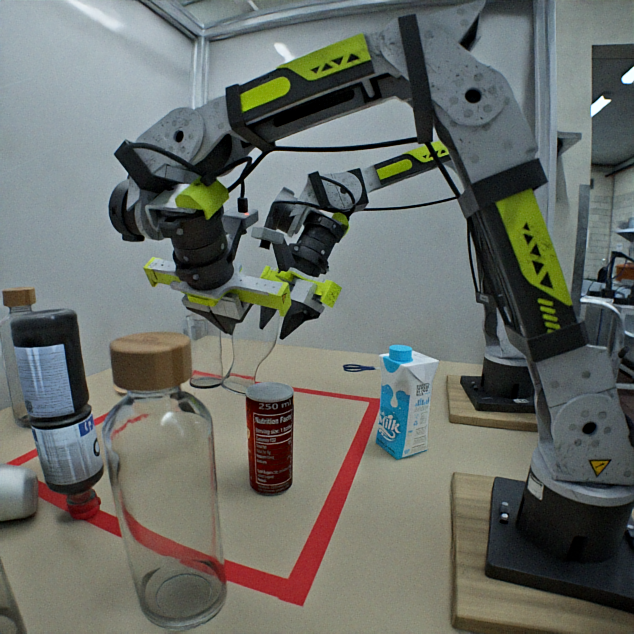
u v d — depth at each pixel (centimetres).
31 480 33.2
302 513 38.2
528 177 23.4
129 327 88.1
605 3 118.0
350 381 78.7
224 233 38.3
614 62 219.3
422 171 60.1
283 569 30.5
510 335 30.8
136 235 38.6
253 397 39.2
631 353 324.7
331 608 26.4
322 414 62.8
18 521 32.6
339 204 55.6
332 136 92.5
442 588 27.9
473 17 22.8
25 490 32.1
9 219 56.5
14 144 55.0
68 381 31.4
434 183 86.7
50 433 30.8
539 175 23.4
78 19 61.3
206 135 31.3
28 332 29.1
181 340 22.7
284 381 78.1
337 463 48.1
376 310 97.1
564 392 25.6
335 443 53.2
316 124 33.7
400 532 35.2
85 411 33.6
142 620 24.1
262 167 100.1
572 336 24.3
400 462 48.2
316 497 41.0
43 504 35.8
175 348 21.3
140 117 83.1
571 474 25.8
